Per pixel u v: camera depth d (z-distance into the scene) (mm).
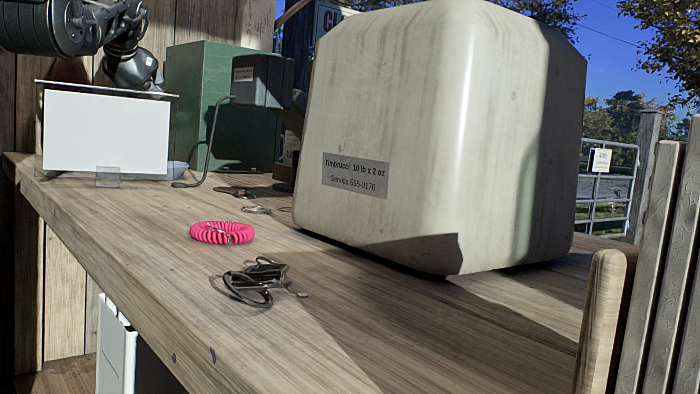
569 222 472
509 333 296
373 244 420
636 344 119
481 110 373
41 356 1086
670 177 113
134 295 338
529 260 441
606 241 641
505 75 386
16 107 1026
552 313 339
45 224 1091
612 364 125
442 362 249
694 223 109
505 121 392
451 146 369
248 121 1047
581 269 475
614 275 120
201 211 583
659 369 114
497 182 395
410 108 392
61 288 1131
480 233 389
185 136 1039
